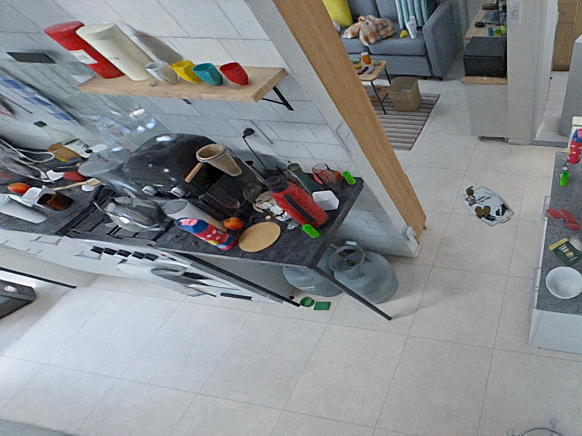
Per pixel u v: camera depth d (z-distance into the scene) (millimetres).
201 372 1810
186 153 1082
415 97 3181
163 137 1114
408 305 1999
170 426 1656
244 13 812
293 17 944
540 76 2339
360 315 1973
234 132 1257
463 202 2477
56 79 1141
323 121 1123
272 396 1721
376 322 1942
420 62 3353
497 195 2504
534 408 1636
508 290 2032
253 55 921
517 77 2280
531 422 1600
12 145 1637
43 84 1176
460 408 1650
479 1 3403
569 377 1716
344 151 1258
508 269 2122
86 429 1664
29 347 1939
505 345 1829
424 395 1693
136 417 1687
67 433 1656
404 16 3236
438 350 1828
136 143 1439
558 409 1629
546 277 1007
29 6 890
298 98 1044
